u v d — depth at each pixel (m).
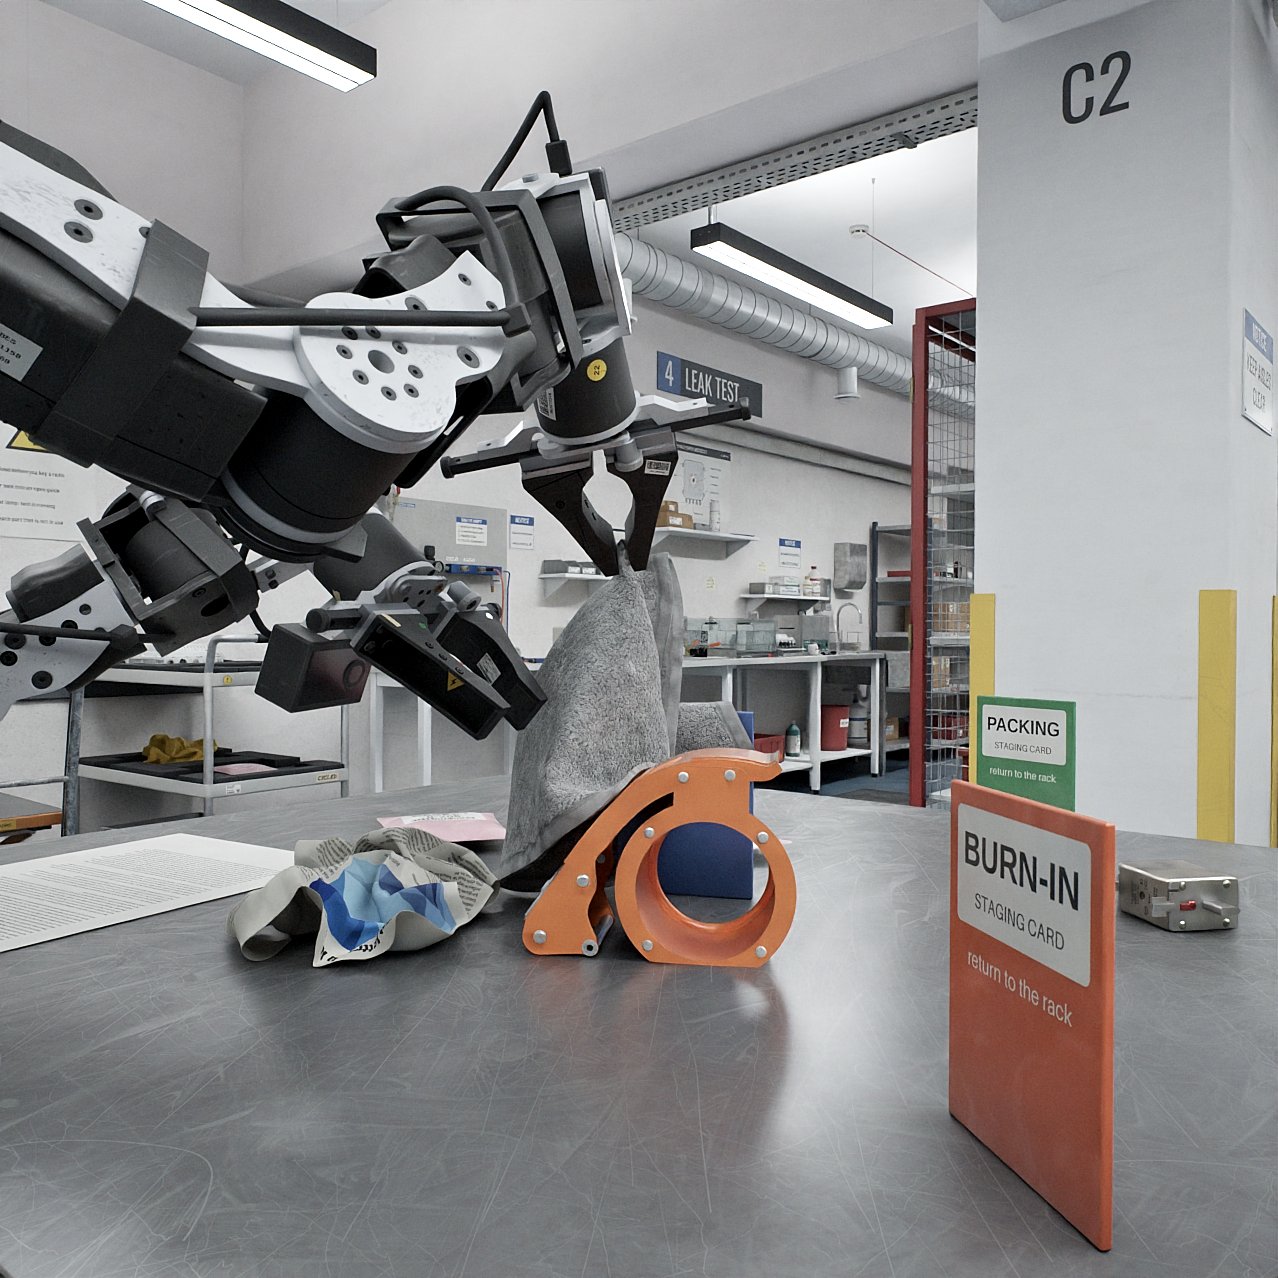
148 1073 0.423
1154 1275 0.294
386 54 3.669
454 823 0.868
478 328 0.412
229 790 3.367
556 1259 0.300
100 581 0.597
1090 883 0.309
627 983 0.532
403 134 3.615
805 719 7.857
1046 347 2.275
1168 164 2.124
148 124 3.948
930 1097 0.404
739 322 6.306
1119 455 2.184
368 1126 0.379
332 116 3.864
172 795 4.199
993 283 2.346
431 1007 0.498
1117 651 2.189
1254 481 2.243
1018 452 2.314
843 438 7.942
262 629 0.706
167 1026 0.473
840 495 8.221
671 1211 0.325
